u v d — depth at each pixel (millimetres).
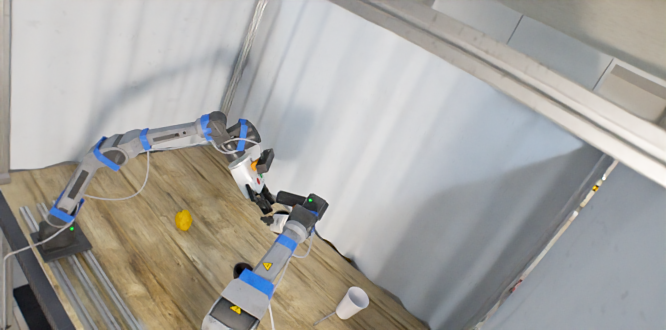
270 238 1435
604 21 1448
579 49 1272
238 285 588
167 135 861
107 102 1268
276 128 1663
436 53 254
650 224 565
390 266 1427
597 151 1003
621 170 880
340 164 1511
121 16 1132
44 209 1011
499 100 1140
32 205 1024
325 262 1454
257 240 1389
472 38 239
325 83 1496
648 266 500
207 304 1031
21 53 952
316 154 1547
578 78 1287
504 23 1415
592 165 1015
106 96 1254
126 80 1277
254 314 561
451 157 1241
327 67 1477
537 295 892
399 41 1301
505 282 1147
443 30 250
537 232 1127
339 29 1421
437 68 1228
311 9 1470
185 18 1338
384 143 1390
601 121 209
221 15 1466
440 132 1253
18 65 962
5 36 870
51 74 1042
